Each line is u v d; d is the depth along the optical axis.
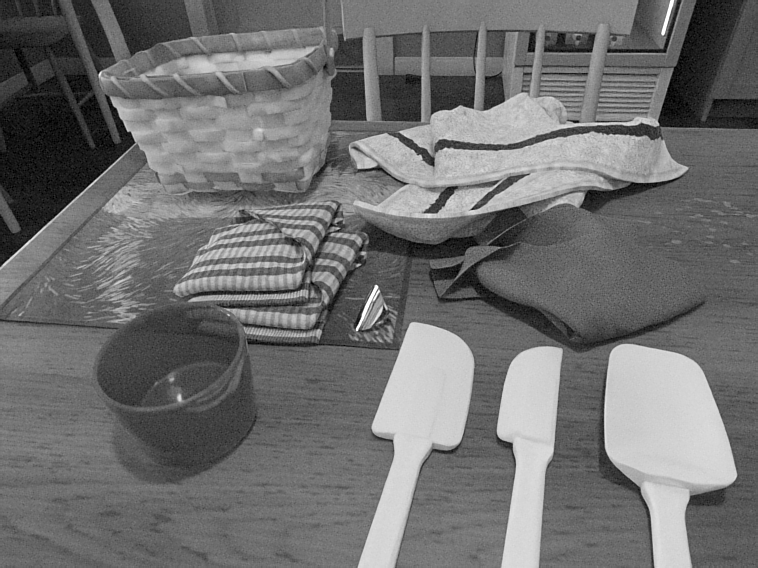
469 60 2.801
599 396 0.312
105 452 0.296
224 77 0.393
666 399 0.293
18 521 0.267
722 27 2.171
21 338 0.368
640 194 0.480
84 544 0.257
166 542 0.256
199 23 2.858
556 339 0.348
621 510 0.259
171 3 2.824
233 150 0.442
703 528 0.251
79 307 0.389
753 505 0.259
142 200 0.504
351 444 0.294
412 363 0.327
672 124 2.302
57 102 2.806
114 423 0.311
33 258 0.441
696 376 0.300
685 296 0.355
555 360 0.320
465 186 0.470
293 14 2.862
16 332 0.373
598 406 0.307
